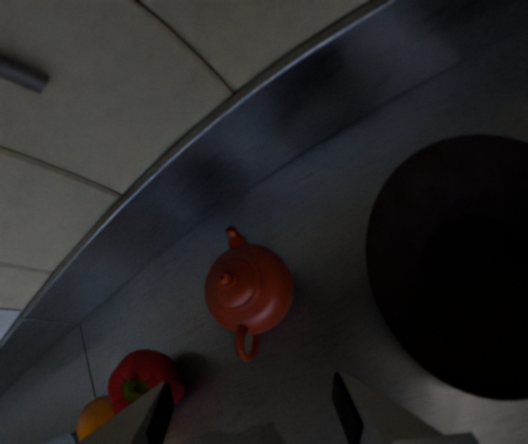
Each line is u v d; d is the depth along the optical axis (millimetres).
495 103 99
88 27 112
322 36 118
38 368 606
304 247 245
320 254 235
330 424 236
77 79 147
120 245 326
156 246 345
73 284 377
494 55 83
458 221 149
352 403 89
